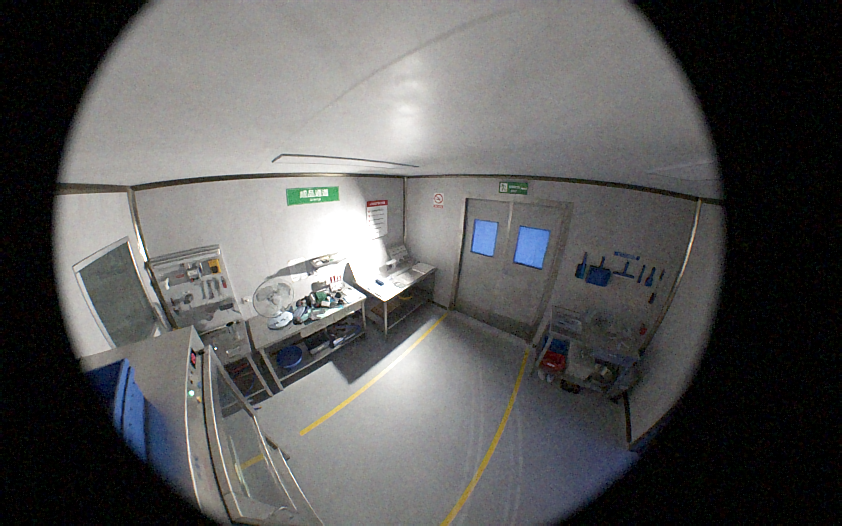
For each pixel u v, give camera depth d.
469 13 0.119
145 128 0.228
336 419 1.393
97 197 0.458
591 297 1.560
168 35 0.075
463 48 0.176
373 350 2.311
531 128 0.430
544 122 0.369
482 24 0.131
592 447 0.697
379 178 2.854
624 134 0.284
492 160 1.083
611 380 1.084
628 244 1.227
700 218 0.569
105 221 0.534
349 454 1.080
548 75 0.190
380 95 0.323
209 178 1.318
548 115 0.325
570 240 1.690
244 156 0.770
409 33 0.158
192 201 1.252
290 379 1.775
